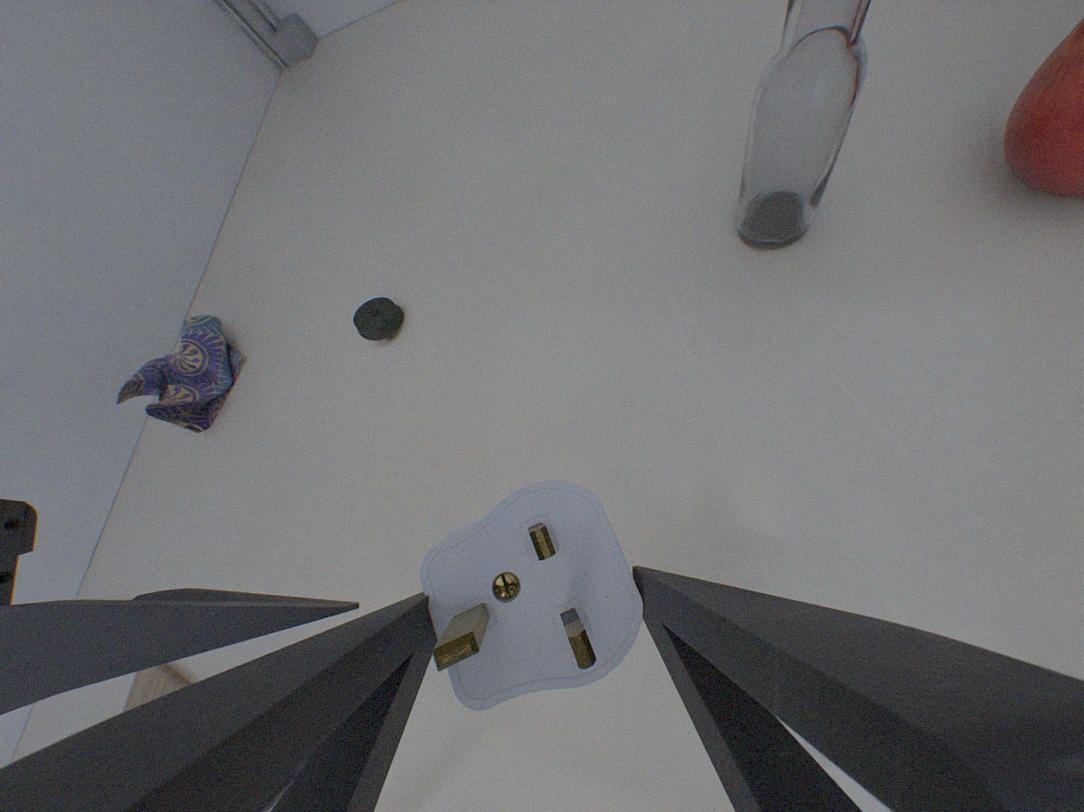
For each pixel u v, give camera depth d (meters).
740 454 0.223
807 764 0.057
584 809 0.211
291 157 0.527
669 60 0.313
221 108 0.544
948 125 0.222
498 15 0.419
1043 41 0.214
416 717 0.262
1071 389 0.177
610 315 0.278
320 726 0.050
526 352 0.299
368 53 0.512
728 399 0.233
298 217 0.482
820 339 0.222
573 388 0.276
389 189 0.421
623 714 0.215
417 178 0.406
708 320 0.249
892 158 0.230
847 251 0.227
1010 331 0.190
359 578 0.309
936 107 0.227
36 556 0.437
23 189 0.402
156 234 0.497
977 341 0.194
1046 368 0.182
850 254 0.226
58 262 0.428
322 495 0.348
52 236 0.422
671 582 0.080
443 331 0.339
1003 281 0.196
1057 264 0.189
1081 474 0.169
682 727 0.203
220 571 0.378
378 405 0.348
